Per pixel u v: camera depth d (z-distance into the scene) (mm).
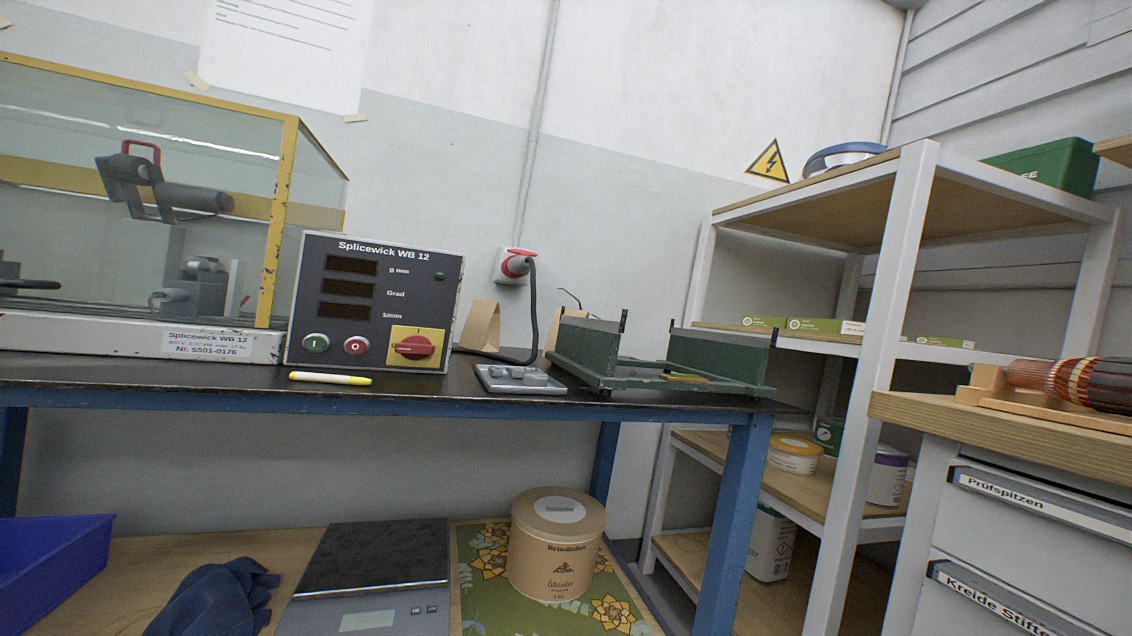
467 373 548
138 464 803
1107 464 354
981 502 454
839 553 625
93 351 411
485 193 956
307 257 460
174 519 829
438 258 502
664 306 1128
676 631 927
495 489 1028
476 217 955
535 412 473
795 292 1263
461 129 927
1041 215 818
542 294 1019
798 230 1132
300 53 821
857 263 1257
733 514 569
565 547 699
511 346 1008
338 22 836
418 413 434
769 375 1262
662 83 1066
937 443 518
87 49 726
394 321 493
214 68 782
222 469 846
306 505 901
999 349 962
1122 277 804
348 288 473
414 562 696
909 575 524
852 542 629
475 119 934
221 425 839
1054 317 884
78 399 348
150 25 749
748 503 572
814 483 809
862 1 1239
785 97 1186
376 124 875
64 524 653
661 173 1088
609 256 1065
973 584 427
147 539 760
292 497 891
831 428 1009
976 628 442
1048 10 987
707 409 500
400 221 906
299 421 881
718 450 960
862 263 1263
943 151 619
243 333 449
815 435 1049
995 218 864
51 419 757
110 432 785
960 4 1159
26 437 749
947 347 709
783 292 1249
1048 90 951
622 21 1018
